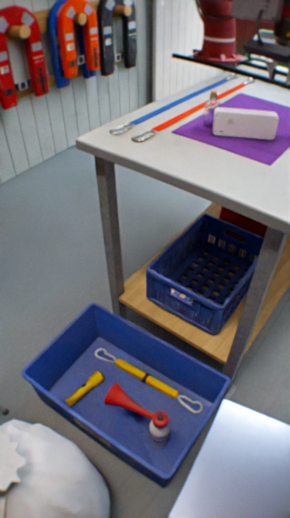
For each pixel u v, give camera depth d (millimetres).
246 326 974
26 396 1285
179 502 423
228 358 1125
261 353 1424
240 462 460
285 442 477
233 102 1097
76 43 2244
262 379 1341
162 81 2980
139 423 1219
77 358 1398
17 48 1926
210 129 941
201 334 1235
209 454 469
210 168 796
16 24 1757
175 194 2219
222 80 1262
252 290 877
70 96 2439
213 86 1210
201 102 1096
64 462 765
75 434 1189
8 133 2176
